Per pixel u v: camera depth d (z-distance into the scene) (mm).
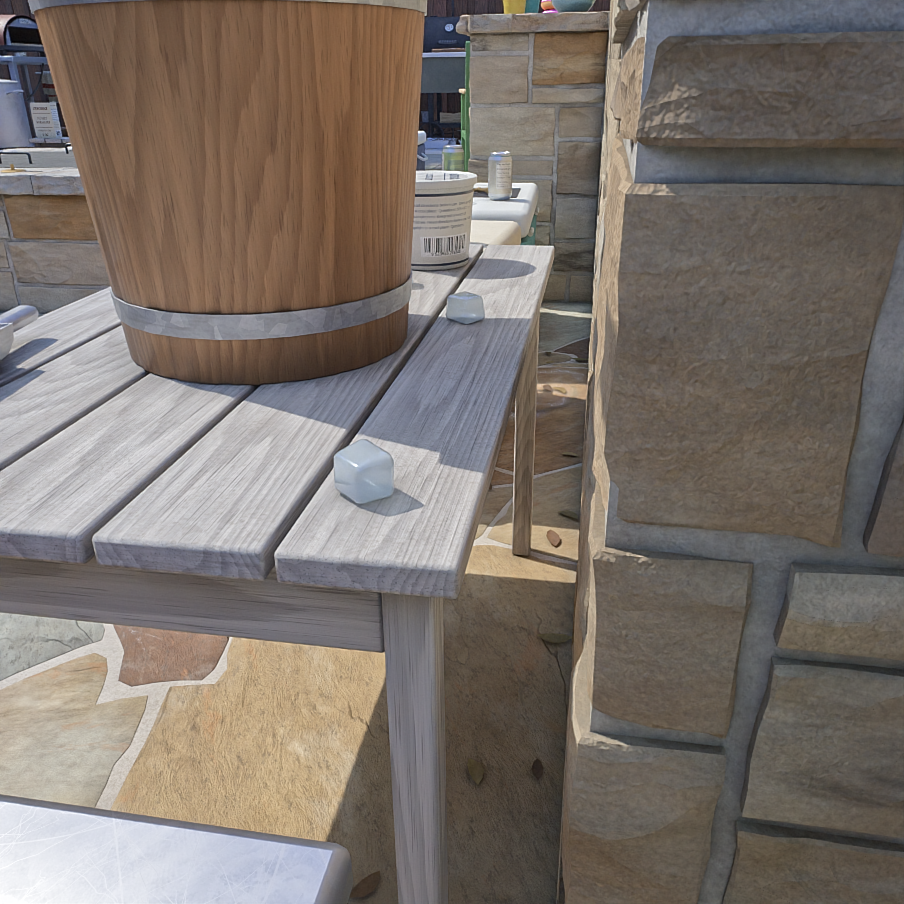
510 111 2613
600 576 371
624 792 415
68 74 572
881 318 307
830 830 414
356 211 619
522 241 2075
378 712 1015
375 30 574
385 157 624
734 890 438
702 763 401
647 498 353
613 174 404
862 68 268
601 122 2581
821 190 289
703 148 293
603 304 415
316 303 631
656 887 440
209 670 1091
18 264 2711
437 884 533
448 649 1125
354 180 607
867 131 273
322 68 557
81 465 516
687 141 288
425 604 440
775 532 349
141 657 1117
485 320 815
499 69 2567
